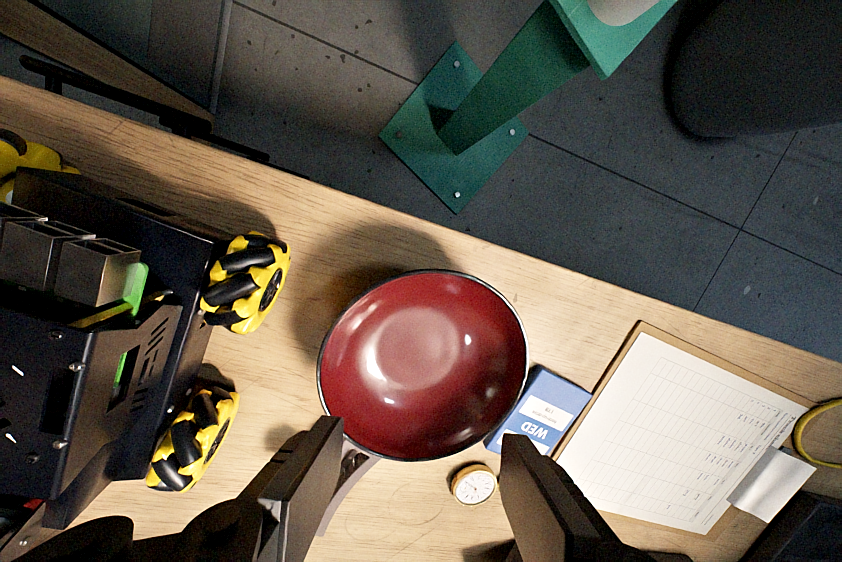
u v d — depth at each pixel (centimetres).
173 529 24.5
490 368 21.2
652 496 31.7
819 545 36.9
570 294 23.7
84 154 16.6
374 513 27.2
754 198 111.4
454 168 91.3
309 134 84.2
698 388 28.2
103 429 12.4
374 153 88.1
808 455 33.3
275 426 23.2
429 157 89.4
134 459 17.1
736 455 31.8
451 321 21.1
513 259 22.2
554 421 26.0
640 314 25.3
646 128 97.9
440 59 82.6
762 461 32.4
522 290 23.0
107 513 23.2
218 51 75.8
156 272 14.5
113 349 11.0
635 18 30.4
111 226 13.7
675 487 31.9
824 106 68.1
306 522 6.1
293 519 5.4
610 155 98.7
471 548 30.5
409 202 93.5
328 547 27.6
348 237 20.0
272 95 80.4
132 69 52.5
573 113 93.1
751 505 33.0
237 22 75.0
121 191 15.7
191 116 25.5
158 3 54.9
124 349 11.6
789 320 131.5
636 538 34.1
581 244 106.3
